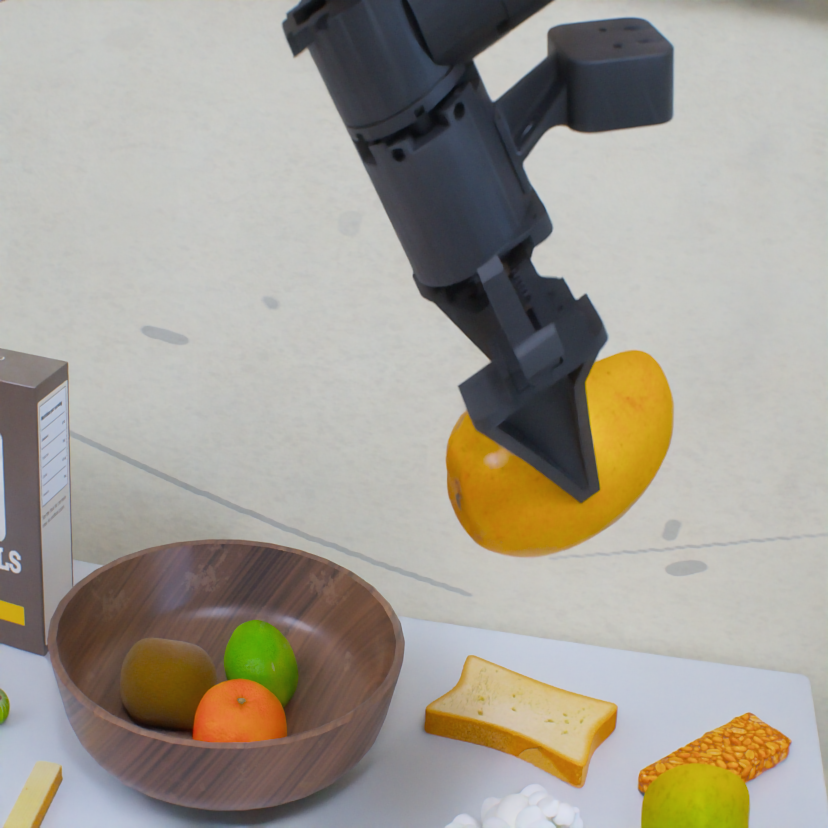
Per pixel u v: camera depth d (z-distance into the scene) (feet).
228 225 3.591
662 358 3.501
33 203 3.660
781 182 3.339
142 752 2.818
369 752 3.246
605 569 3.672
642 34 1.974
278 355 3.661
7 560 3.424
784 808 3.141
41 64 3.557
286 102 3.484
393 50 1.821
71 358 3.759
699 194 3.380
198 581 3.483
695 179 3.372
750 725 3.329
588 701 3.382
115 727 2.822
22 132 3.613
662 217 3.409
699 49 3.289
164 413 3.756
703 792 2.763
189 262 3.634
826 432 3.481
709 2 3.256
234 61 3.477
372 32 1.808
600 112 1.922
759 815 3.116
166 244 3.631
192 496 3.807
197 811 3.013
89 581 3.285
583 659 3.646
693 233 3.407
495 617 3.757
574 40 1.966
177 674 3.137
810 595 3.600
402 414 3.649
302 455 3.724
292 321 3.631
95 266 3.678
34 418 3.296
